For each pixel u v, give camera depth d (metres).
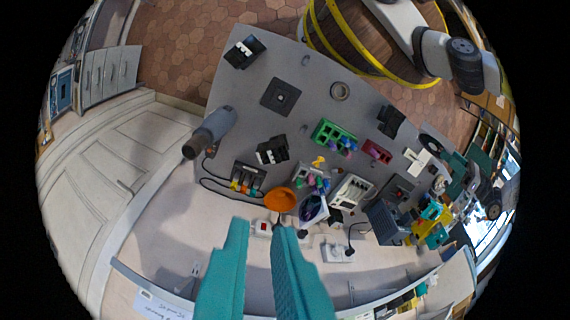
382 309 0.202
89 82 0.328
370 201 0.605
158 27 0.752
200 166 0.530
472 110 0.883
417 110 1.146
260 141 0.471
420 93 1.038
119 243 0.228
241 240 0.066
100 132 0.537
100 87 0.476
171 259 0.316
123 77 0.701
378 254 0.646
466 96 0.678
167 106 1.201
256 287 0.364
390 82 1.048
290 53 0.331
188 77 1.097
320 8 0.371
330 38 0.443
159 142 0.812
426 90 1.001
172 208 0.453
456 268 0.248
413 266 0.610
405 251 0.729
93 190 0.318
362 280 0.481
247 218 0.577
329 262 0.520
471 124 1.016
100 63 0.353
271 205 0.573
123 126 0.721
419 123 1.220
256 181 0.491
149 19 0.656
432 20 0.145
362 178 0.540
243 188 0.486
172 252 0.335
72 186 0.212
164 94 1.163
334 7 0.233
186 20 0.781
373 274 0.520
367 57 0.303
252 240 0.506
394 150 0.468
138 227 0.323
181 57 0.984
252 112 0.422
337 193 0.540
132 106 0.877
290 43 0.316
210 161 0.516
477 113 0.856
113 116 0.674
